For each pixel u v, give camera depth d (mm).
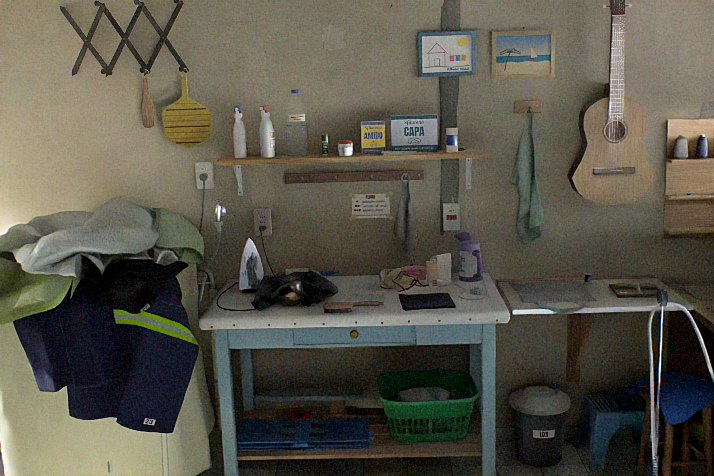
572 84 3618
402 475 3655
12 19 3632
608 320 3823
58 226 3314
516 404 3664
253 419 3749
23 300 3003
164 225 3498
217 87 3664
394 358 3890
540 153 3682
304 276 3522
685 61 3586
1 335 3076
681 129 3626
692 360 3801
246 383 3825
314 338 3270
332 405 3739
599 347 3850
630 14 3553
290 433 3544
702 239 3737
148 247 3216
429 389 3609
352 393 3723
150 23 3617
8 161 3755
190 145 3666
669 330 3776
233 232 3791
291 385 3931
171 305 3046
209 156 3726
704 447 3632
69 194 3777
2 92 3696
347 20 3590
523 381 3893
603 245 3756
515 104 3622
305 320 3187
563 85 3620
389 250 3788
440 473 3663
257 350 3901
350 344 3269
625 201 3616
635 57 3588
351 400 3939
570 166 3690
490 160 3695
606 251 3761
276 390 3789
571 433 3932
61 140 3730
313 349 3894
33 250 3150
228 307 3333
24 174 3764
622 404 3832
